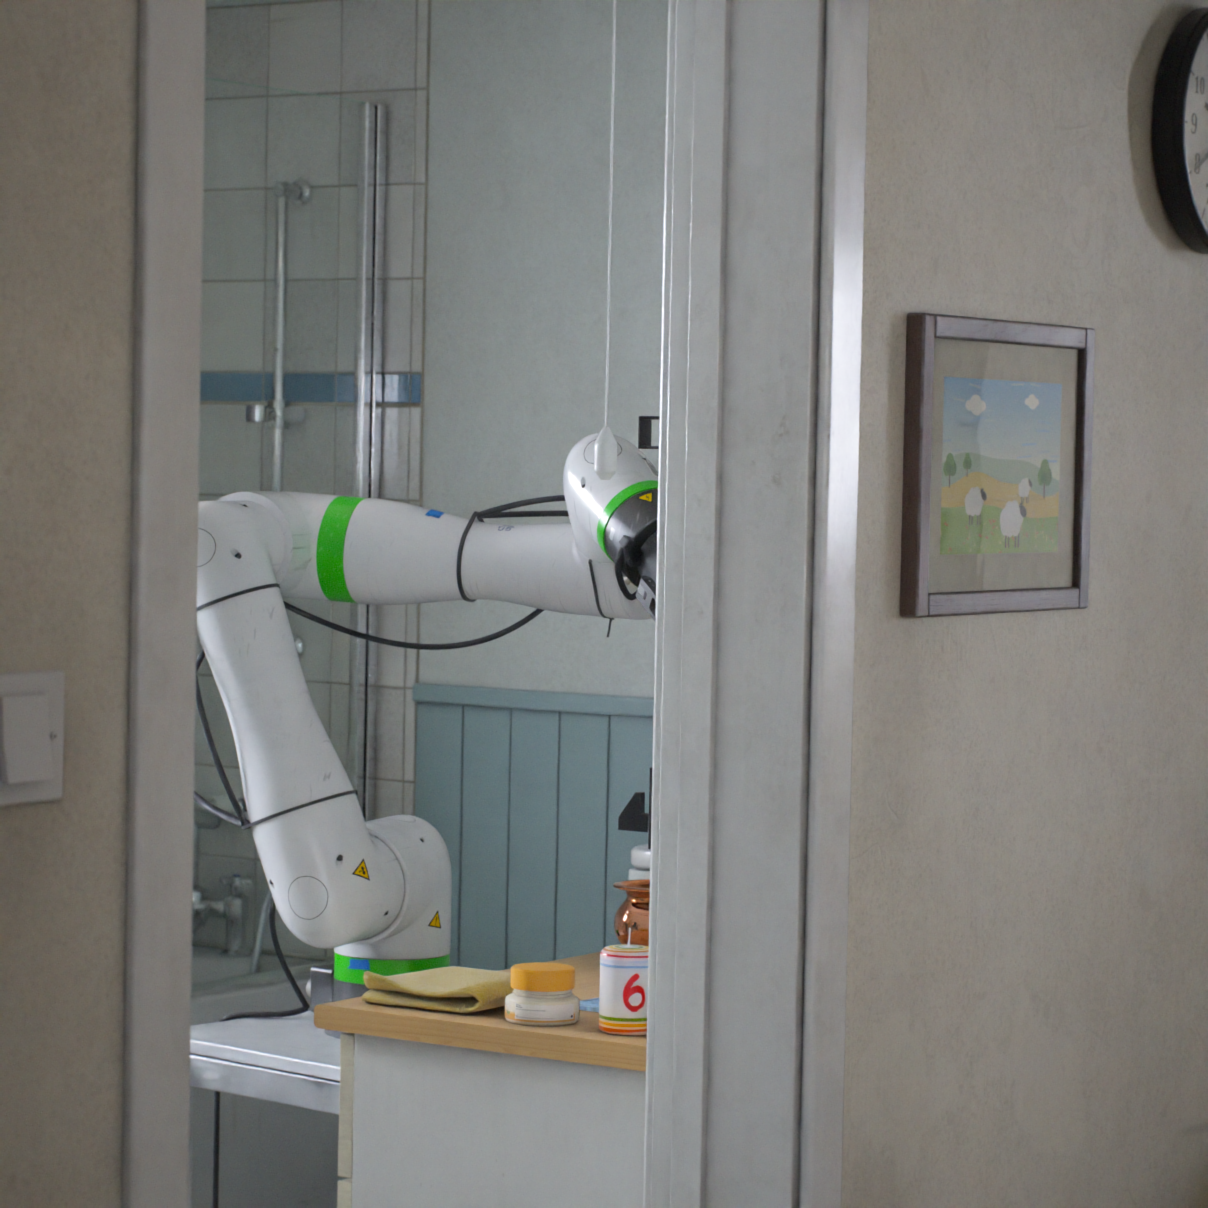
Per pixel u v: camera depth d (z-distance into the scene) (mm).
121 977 2442
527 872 5734
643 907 3894
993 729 3499
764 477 3207
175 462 2445
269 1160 5698
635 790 5618
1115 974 3752
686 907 3252
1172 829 3856
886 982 3340
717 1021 3249
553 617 5707
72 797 2393
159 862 2448
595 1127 3446
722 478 3231
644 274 5595
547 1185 3478
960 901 3456
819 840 3198
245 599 4031
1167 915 3855
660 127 5572
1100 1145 3739
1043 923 3607
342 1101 3616
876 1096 3333
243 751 4036
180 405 2446
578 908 5683
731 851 3236
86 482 2391
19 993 2358
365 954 4167
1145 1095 3827
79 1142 2413
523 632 5739
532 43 5700
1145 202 3735
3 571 2328
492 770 5768
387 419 5866
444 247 5805
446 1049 3541
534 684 5730
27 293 2336
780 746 3205
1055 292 3571
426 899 4150
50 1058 2385
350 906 3998
